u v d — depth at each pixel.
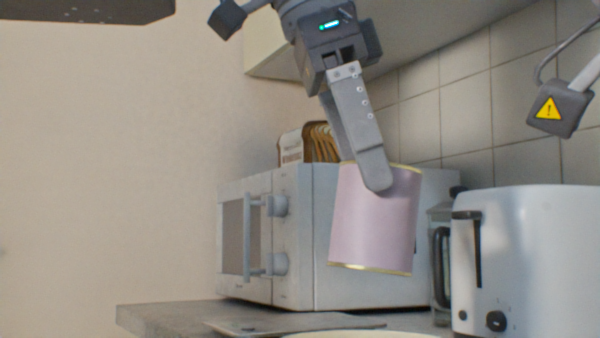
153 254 1.436
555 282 0.697
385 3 1.109
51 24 1.397
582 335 0.698
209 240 1.494
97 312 1.375
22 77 1.362
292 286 1.064
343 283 1.082
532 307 0.696
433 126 1.366
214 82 1.540
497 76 1.199
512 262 0.713
